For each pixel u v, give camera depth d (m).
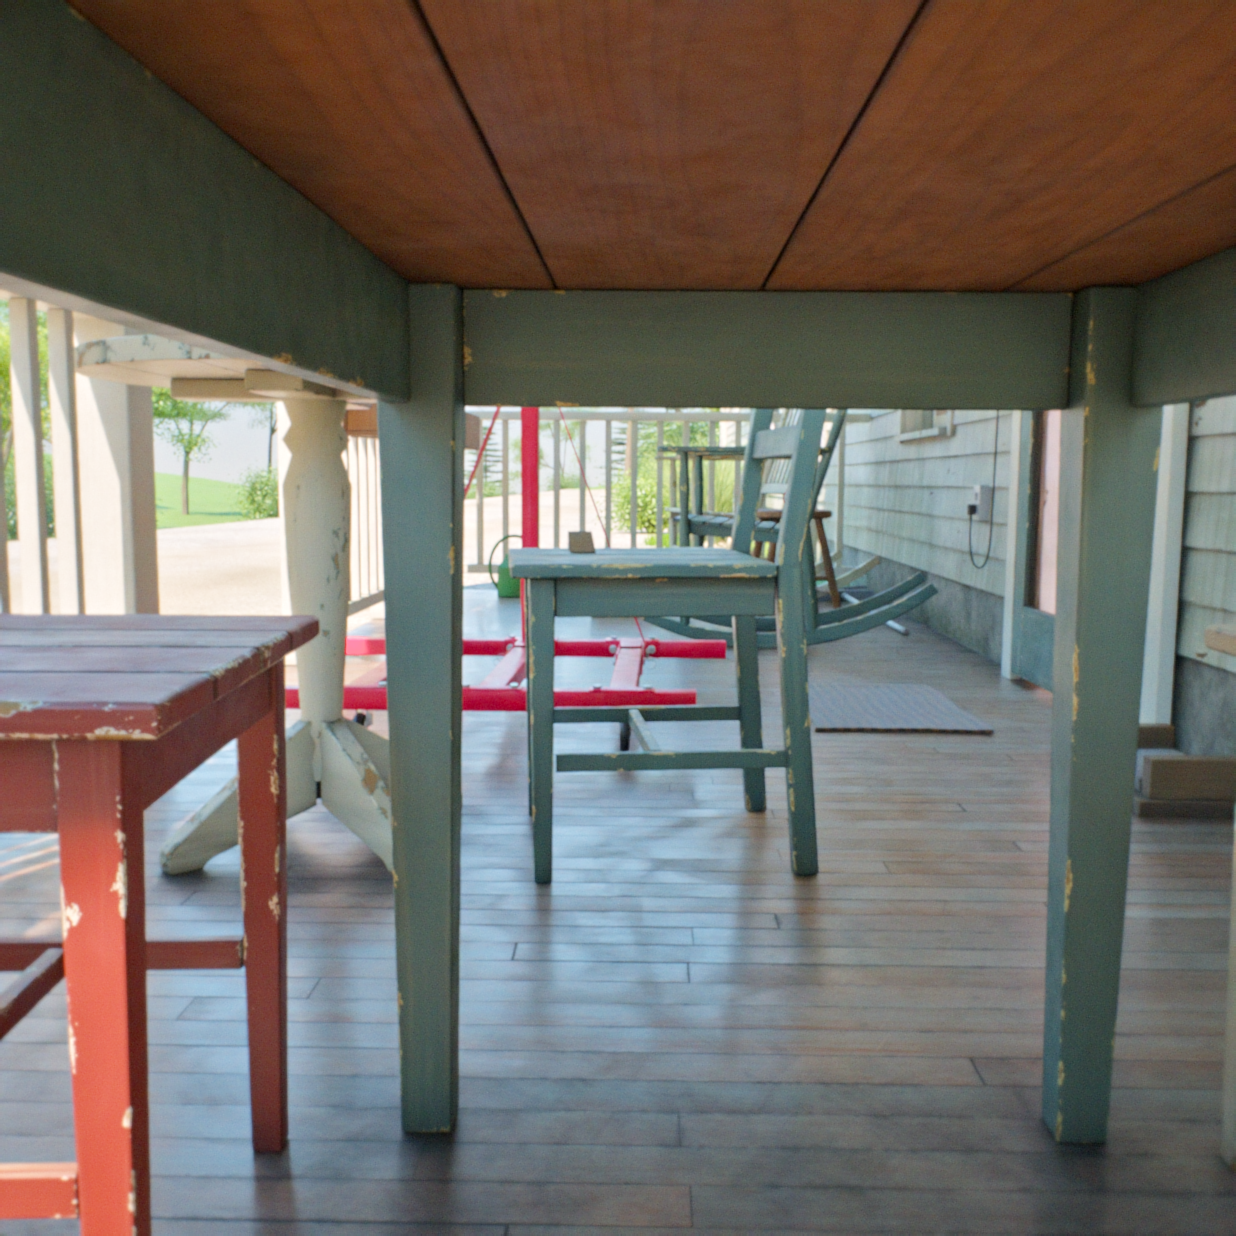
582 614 1.682
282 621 0.973
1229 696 2.309
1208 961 1.454
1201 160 0.590
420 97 0.502
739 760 1.732
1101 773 1.009
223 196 0.548
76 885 0.642
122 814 0.641
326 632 1.851
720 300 1.000
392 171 0.623
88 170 0.417
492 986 1.367
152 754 0.701
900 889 1.703
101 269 0.427
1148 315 0.934
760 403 1.009
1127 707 1.001
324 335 0.719
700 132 0.549
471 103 0.509
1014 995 1.354
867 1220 0.939
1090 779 1.009
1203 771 2.080
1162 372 0.908
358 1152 1.028
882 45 0.438
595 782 2.292
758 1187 0.982
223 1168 1.003
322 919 1.570
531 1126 1.072
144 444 2.387
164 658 0.768
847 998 1.342
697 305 1.001
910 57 0.450
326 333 0.723
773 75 0.471
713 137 0.557
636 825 2.009
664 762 1.721
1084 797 1.011
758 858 1.838
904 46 0.442
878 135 0.551
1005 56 0.448
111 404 2.312
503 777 2.325
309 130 0.550
